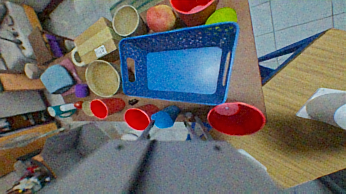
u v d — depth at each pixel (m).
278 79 0.299
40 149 1.879
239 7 0.227
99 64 0.322
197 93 0.299
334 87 0.261
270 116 0.327
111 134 1.786
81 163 0.067
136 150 0.084
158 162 0.070
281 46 0.726
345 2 0.585
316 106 0.259
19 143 1.683
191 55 0.284
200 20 0.216
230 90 0.273
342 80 0.253
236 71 0.258
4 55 1.658
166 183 0.054
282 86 0.299
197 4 0.247
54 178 1.299
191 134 0.151
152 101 0.381
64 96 0.628
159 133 1.358
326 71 0.260
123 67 0.257
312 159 0.313
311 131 0.298
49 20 1.688
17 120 2.189
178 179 0.056
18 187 1.313
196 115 0.327
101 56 0.332
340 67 0.250
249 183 0.055
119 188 0.050
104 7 1.217
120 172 0.060
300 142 0.314
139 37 0.216
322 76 0.265
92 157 0.073
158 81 0.344
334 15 0.610
